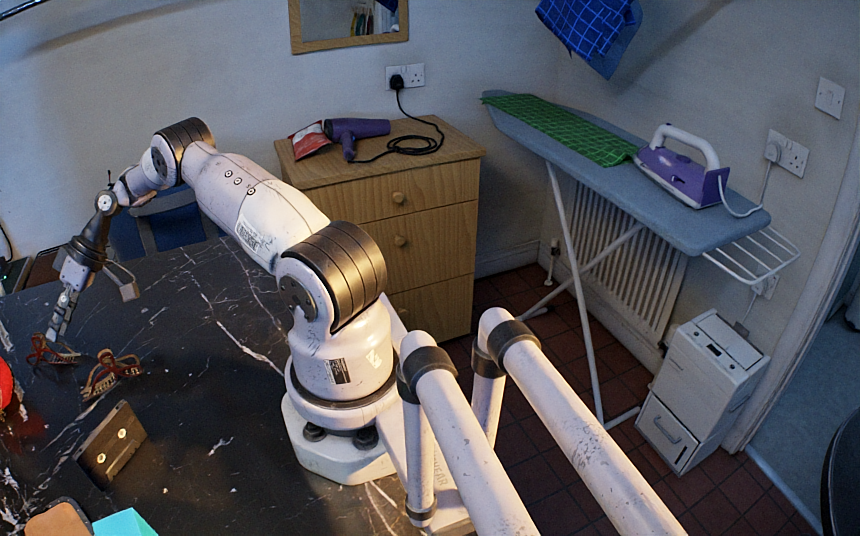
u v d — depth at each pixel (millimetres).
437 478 374
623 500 136
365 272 386
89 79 1193
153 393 552
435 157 1400
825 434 1316
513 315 2043
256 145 1563
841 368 1582
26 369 560
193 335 647
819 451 1261
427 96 1720
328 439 457
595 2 992
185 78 1343
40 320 658
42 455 440
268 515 425
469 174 1491
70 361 575
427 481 298
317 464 456
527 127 1384
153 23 1203
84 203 1381
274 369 598
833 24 728
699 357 1177
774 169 1062
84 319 667
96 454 412
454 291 1719
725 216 947
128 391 550
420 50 1615
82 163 1314
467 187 1513
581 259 1941
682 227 904
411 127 1619
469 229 1602
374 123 1508
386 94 1656
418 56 1624
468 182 1505
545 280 2243
